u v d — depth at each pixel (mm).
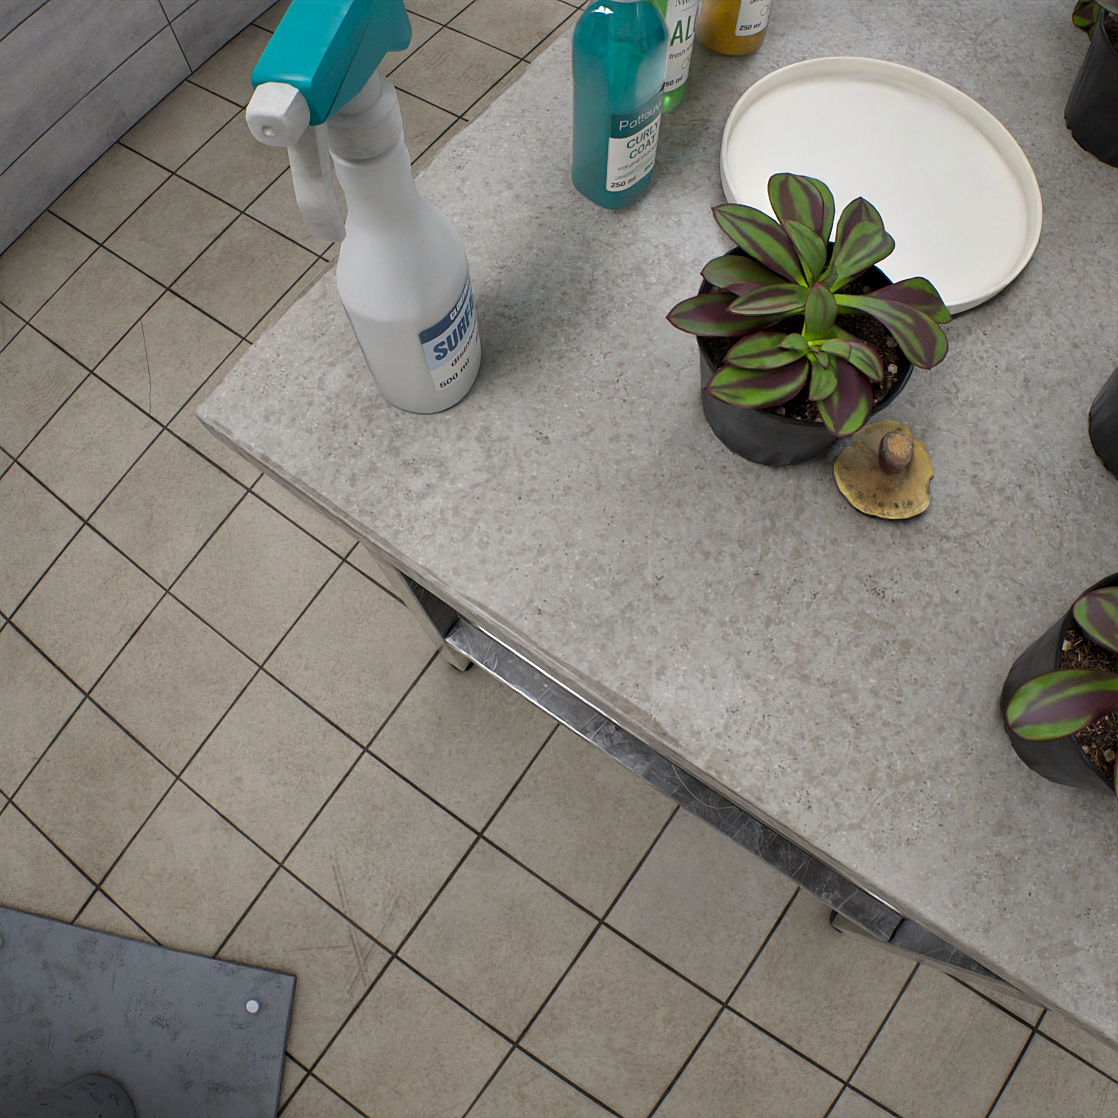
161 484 1315
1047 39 557
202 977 1079
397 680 1218
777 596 426
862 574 429
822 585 428
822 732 405
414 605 858
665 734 406
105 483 1317
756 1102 1039
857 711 408
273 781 1174
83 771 1176
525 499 443
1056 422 456
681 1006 1081
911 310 354
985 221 491
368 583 1263
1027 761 392
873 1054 1055
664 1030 1071
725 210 358
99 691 1213
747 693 411
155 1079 1035
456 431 455
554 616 424
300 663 1226
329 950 1104
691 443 452
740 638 420
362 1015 1078
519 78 536
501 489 445
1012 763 399
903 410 458
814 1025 1069
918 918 388
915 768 399
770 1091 1044
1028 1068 1041
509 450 451
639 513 440
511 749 1188
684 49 478
